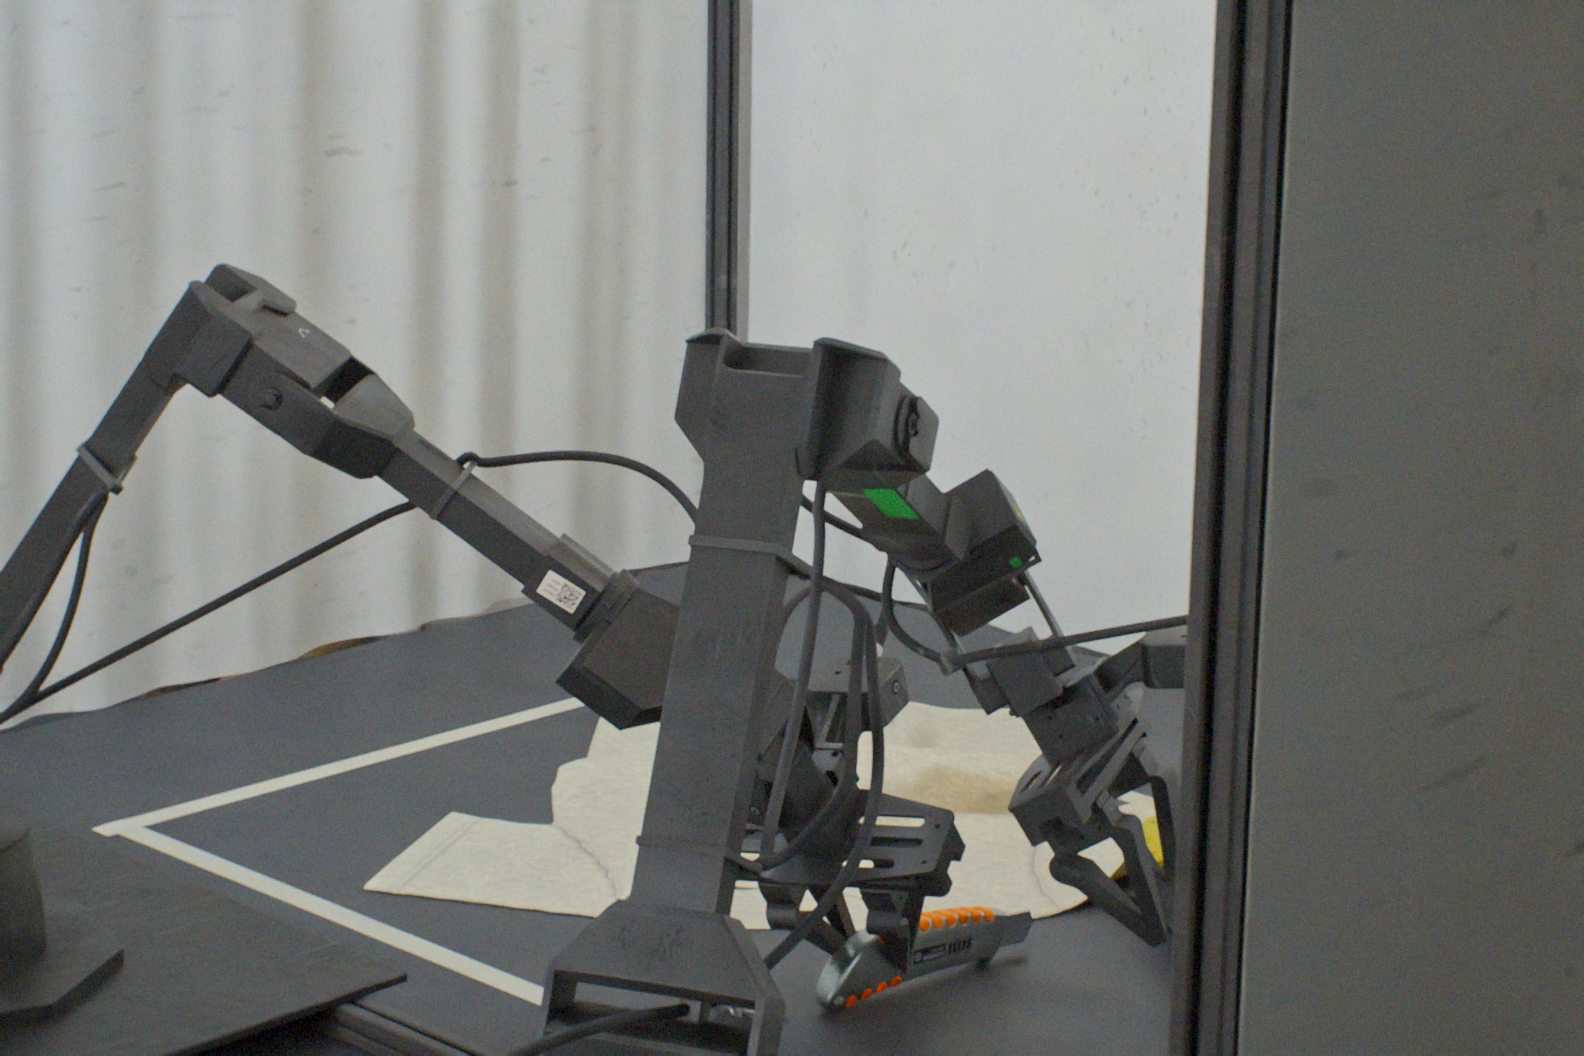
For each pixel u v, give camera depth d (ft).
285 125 8.044
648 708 5.864
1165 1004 6.294
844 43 8.805
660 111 8.994
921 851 5.980
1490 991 3.573
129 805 7.282
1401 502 3.262
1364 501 3.224
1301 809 3.264
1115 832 5.877
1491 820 3.499
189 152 7.885
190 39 7.830
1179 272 8.176
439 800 7.348
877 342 8.848
